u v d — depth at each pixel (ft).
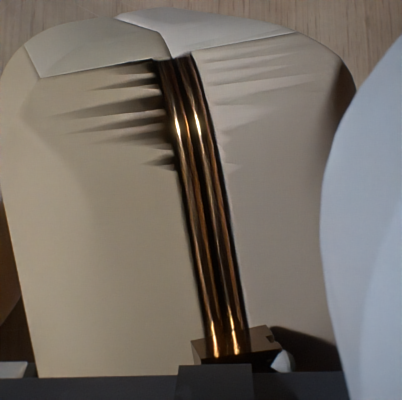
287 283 0.550
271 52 0.552
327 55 0.551
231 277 0.542
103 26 0.678
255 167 0.539
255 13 1.903
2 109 0.667
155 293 0.540
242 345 0.525
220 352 0.520
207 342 0.536
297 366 0.558
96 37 0.590
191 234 0.541
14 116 0.535
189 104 0.536
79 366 0.547
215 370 0.442
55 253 0.537
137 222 0.533
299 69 0.547
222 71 0.545
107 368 0.543
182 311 0.544
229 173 0.537
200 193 0.534
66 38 0.654
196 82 0.539
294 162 0.541
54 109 0.532
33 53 0.696
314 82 0.545
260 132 0.538
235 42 0.557
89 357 0.544
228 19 0.578
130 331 0.541
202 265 0.539
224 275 0.541
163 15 0.689
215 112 0.537
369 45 1.957
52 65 0.552
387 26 1.981
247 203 0.541
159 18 0.664
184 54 0.554
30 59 0.676
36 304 0.554
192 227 0.536
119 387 0.439
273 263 0.548
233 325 0.546
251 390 0.415
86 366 0.546
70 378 0.448
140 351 0.543
